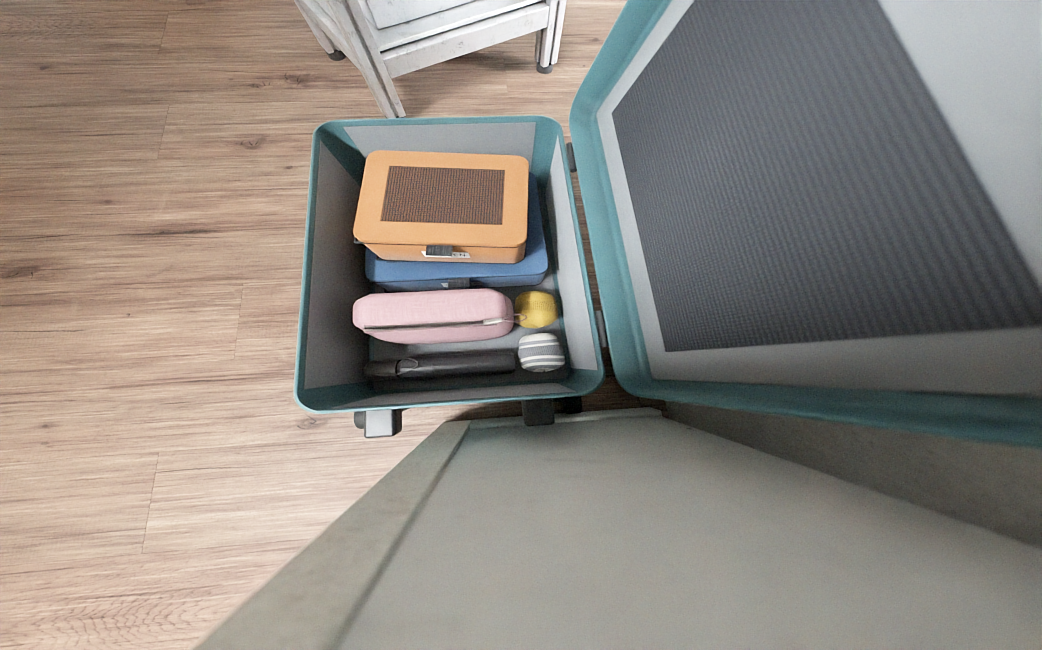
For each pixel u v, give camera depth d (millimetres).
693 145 277
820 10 187
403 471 269
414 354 513
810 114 193
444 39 531
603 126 410
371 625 115
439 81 682
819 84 188
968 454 176
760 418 323
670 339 308
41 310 525
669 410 510
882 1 163
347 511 198
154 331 523
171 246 562
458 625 112
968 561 128
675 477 233
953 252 143
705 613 111
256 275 554
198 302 538
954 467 182
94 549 442
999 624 100
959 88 140
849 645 96
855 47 173
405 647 105
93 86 646
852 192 175
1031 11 123
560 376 512
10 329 515
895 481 212
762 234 222
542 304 480
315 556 151
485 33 553
